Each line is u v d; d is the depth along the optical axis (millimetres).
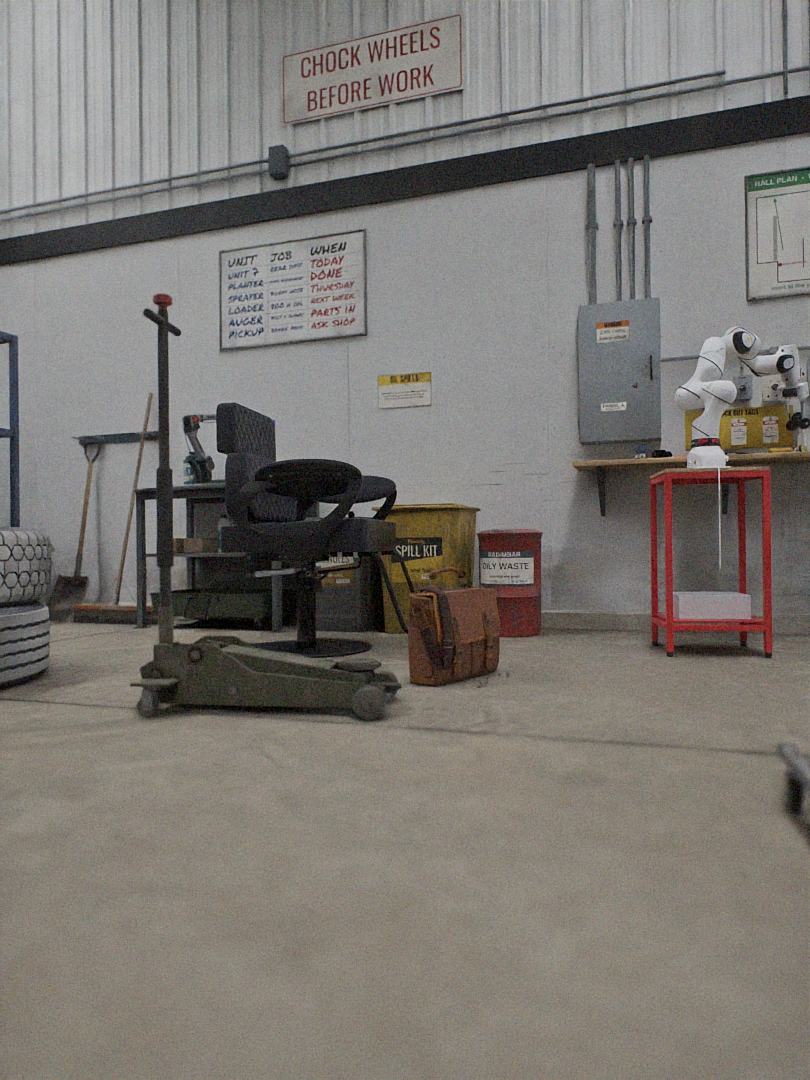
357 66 4720
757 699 2342
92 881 1119
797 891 1062
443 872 1136
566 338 4334
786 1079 693
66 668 3088
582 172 4306
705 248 4098
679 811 1381
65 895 1075
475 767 1665
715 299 4082
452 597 2690
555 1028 769
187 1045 749
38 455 5551
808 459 3812
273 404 4935
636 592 4212
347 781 1577
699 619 3259
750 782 1542
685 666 2970
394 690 2353
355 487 3158
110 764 1719
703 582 4101
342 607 4265
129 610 4786
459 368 4536
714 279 4084
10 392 4711
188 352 5141
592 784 1540
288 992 836
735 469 3177
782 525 3978
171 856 1206
